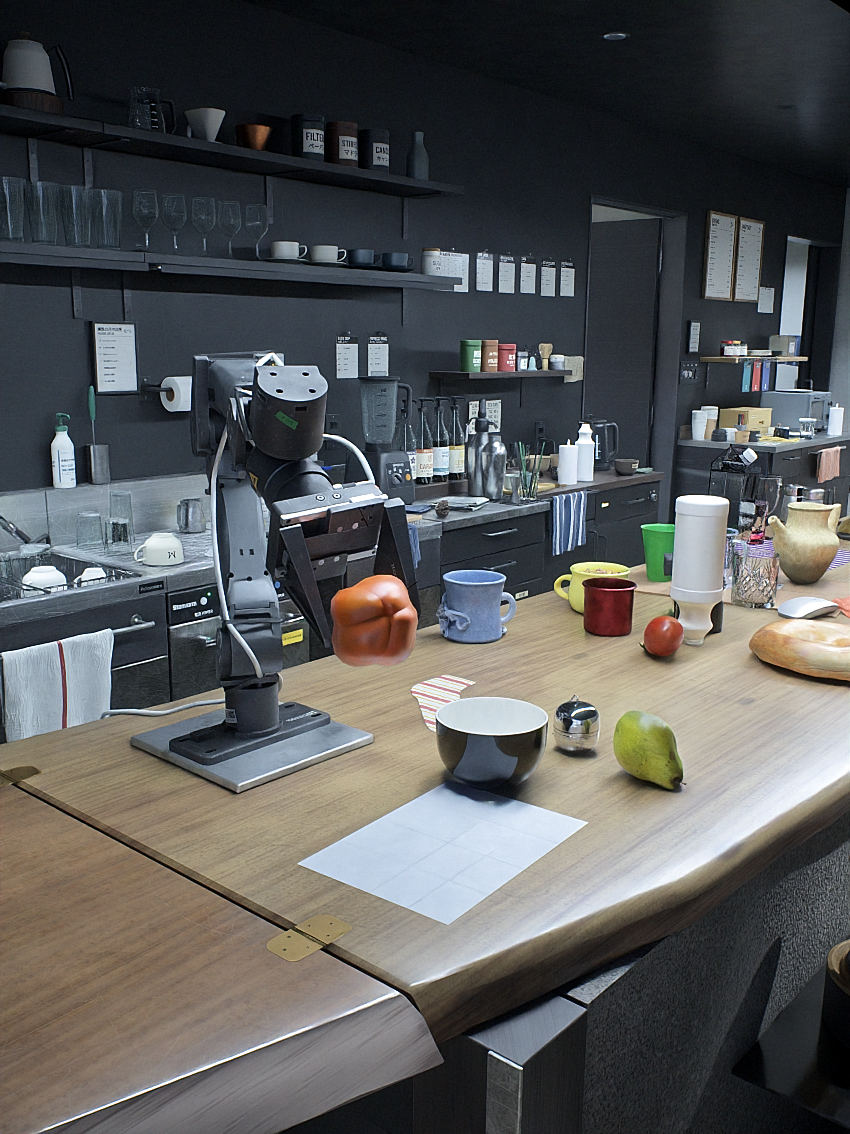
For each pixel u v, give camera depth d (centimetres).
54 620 237.6
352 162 343.2
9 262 257.5
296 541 86.8
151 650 258.8
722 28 344.2
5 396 283.4
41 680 230.9
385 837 101.8
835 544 203.2
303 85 343.9
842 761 121.6
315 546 90.5
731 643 168.5
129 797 110.0
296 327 356.9
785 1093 107.0
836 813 114.3
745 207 592.7
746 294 606.5
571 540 406.6
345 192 364.6
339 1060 73.4
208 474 124.8
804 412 601.6
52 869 95.0
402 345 397.6
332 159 342.4
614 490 442.1
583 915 88.5
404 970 80.5
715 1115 109.3
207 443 123.7
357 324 378.2
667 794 112.2
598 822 105.5
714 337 587.6
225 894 91.9
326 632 86.8
